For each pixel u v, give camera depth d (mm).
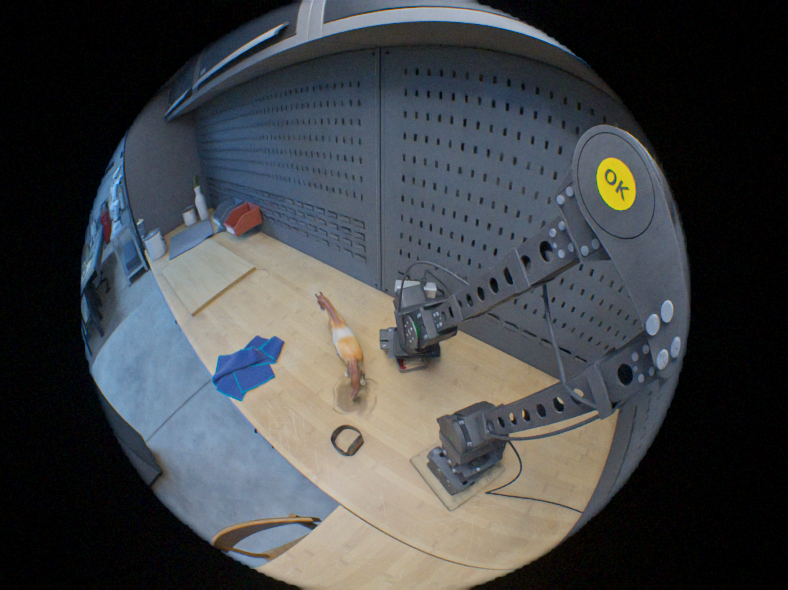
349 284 892
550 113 320
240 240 1116
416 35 282
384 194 646
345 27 241
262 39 280
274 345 696
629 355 115
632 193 78
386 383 633
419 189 580
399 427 551
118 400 1242
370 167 621
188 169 1187
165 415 1324
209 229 1211
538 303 548
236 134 868
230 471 1154
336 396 605
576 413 165
